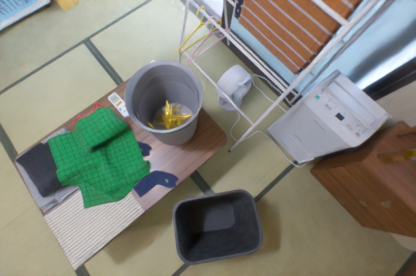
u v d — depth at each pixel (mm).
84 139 813
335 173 954
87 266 1066
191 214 1130
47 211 809
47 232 1111
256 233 796
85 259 751
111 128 826
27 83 1360
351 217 1131
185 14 866
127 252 1084
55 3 1546
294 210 1141
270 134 1262
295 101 1299
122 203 808
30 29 1480
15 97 1332
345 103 757
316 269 1062
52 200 806
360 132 747
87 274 1056
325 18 517
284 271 1060
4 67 1394
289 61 704
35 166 795
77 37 1461
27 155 792
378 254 1081
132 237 1104
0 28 1424
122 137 885
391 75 766
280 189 1172
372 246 1091
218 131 900
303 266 1066
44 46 1440
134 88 673
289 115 963
